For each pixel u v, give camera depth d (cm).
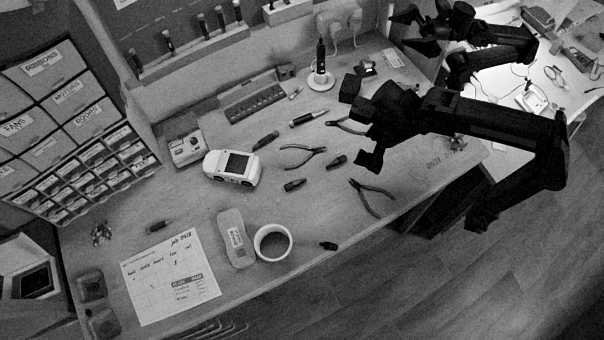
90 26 57.5
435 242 168.2
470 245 166.3
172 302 73.2
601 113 205.7
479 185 108.4
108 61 66.7
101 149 69.9
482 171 104.2
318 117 95.5
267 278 76.3
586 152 189.4
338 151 90.6
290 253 75.9
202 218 83.1
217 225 80.7
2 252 72.6
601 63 125.3
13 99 45.0
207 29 74.2
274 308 156.1
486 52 87.1
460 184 124.7
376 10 104.7
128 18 61.1
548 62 124.2
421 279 160.0
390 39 116.0
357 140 91.9
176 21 70.0
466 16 69.2
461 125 52.2
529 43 79.7
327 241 79.9
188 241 80.1
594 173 181.5
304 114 96.1
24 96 45.8
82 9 53.1
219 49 79.5
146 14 63.3
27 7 46.8
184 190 86.6
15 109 46.5
